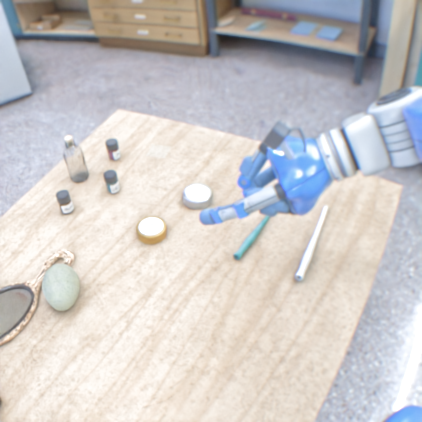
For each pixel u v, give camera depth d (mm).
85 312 671
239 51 2737
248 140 814
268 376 516
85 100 2823
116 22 3038
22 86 3018
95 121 2612
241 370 533
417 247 1405
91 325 652
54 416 576
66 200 801
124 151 903
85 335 644
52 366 627
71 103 2849
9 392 620
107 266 716
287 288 585
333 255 591
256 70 2518
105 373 594
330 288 560
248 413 495
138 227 726
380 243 574
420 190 1558
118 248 734
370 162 388
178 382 552
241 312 586
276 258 623
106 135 961
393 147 371
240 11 2698
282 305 571
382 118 364
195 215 729
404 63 1686
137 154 884
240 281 619
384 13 2056
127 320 638
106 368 599
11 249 811
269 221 671
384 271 1401
